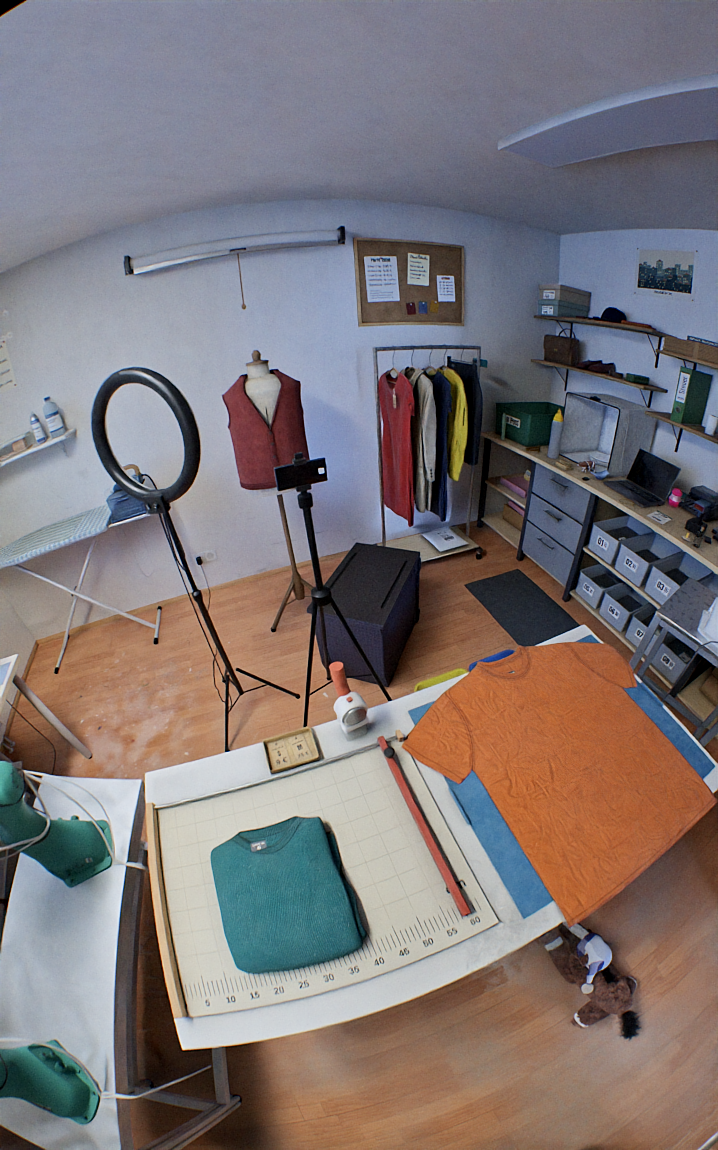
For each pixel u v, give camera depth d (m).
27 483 1.727
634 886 1.082
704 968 0.719
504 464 3.034
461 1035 0.757
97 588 2.336
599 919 1.014
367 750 0.892
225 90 0.404
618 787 0.747
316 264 1.685
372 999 0.465
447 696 1.006
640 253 1.454
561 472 2.108
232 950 0.499
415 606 2.284
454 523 3.221
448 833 0.720
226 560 2.644
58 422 1.554
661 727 0.856
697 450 1.741
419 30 0.240
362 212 1.545
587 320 1.847
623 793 0.733
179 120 0.484
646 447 2.012
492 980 0.909
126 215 1.037
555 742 0.868
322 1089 0.605
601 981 0.726
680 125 0.330
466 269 1.944
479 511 3.177
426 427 2.035
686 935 0.855
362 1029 0.797
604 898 0.562
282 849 0.672
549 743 0.868
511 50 0.272
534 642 2.184
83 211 0.822
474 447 2.246
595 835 0.669
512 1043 0.705
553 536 2.394
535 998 0.827
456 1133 0.446
